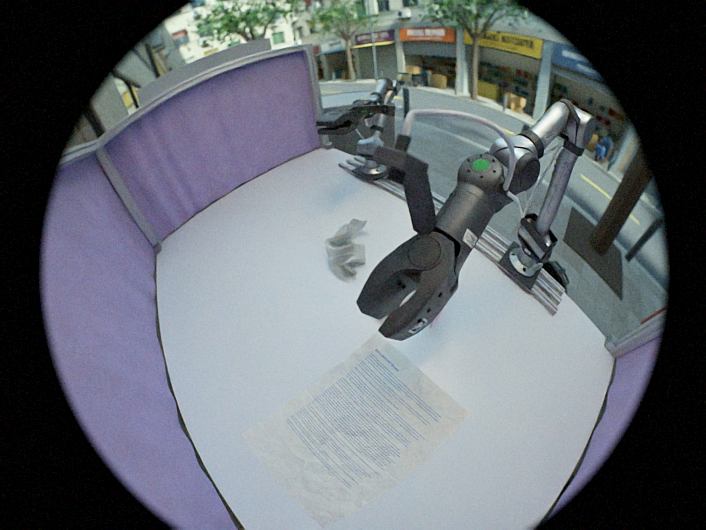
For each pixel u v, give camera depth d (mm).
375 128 793
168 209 816
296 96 890
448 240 249
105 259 371
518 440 297
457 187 267
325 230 744
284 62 704
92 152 314
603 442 166
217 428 382
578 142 202
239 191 1006
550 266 1344
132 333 391
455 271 256
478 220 246
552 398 330
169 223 860
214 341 534
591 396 281
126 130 424
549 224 396
